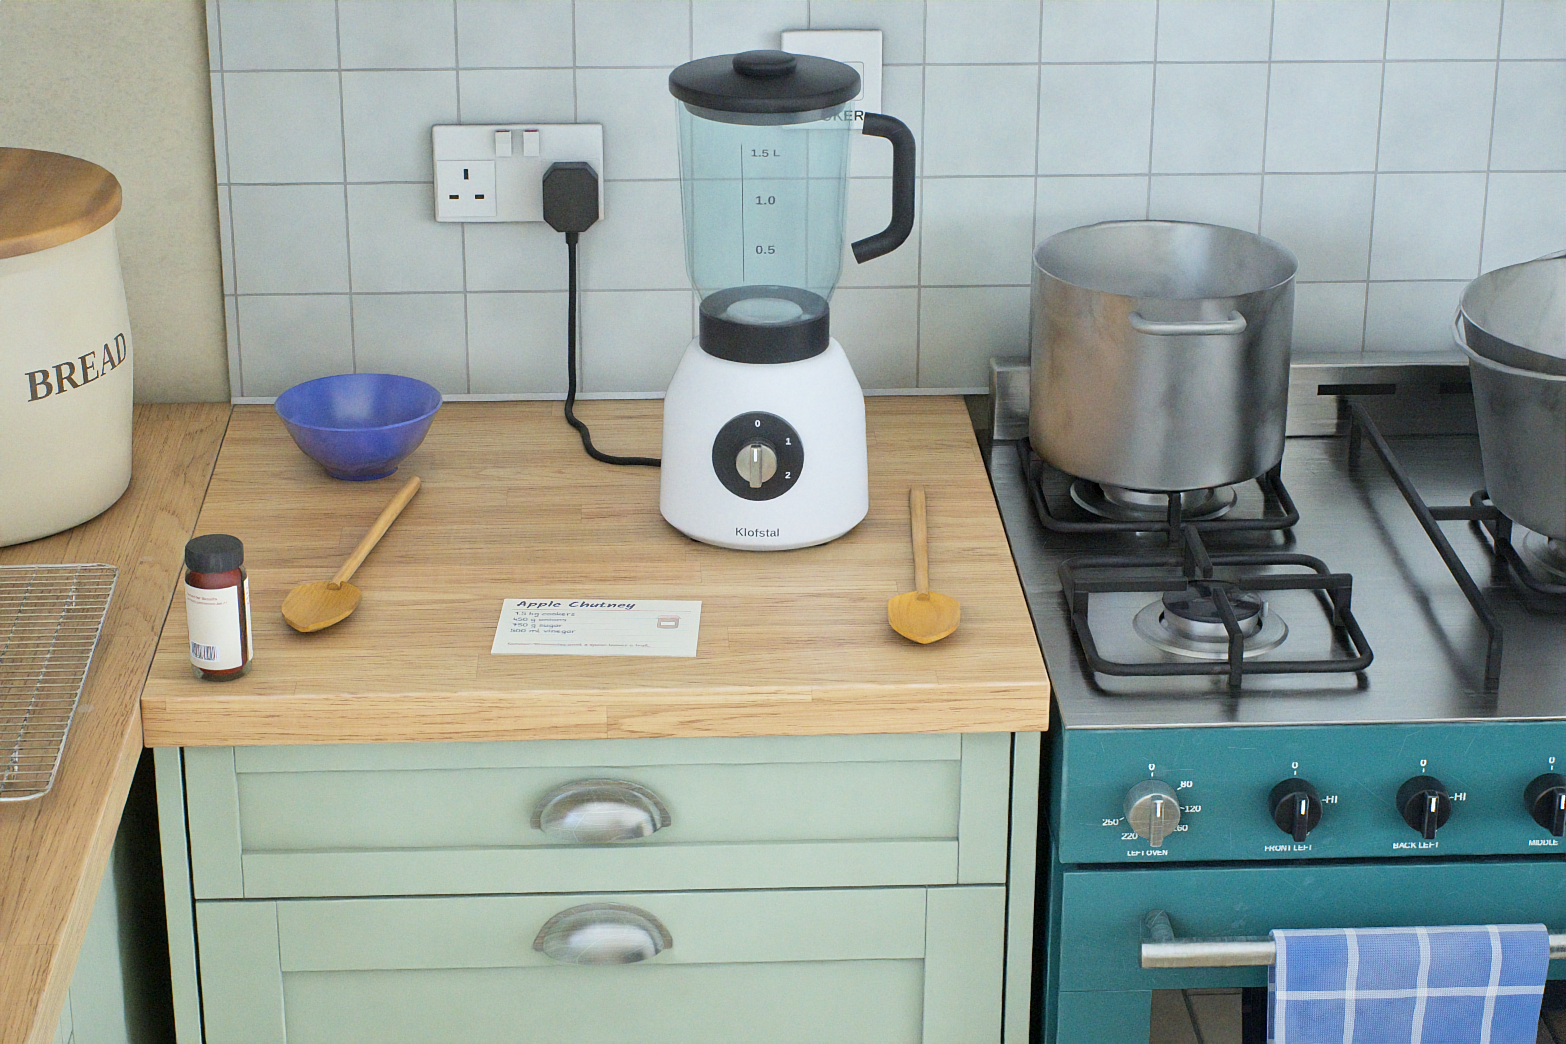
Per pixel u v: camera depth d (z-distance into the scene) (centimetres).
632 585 246.0
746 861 238.7
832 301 282.7
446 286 280.5
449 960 240.6
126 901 244.8
